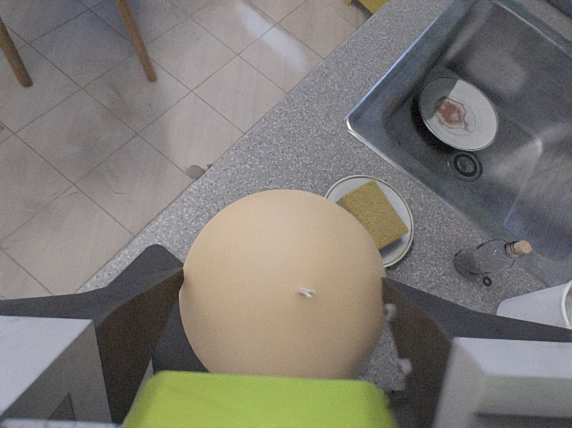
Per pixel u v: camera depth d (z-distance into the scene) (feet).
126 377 0.302
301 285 0.373
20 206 4.033
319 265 0.387
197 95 5.017
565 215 1.879
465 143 2.444
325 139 1.595
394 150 1.641
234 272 0.389
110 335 0.271
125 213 4.242
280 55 5.578
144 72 4.783
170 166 4.564
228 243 0.411
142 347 0.333
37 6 4.997
